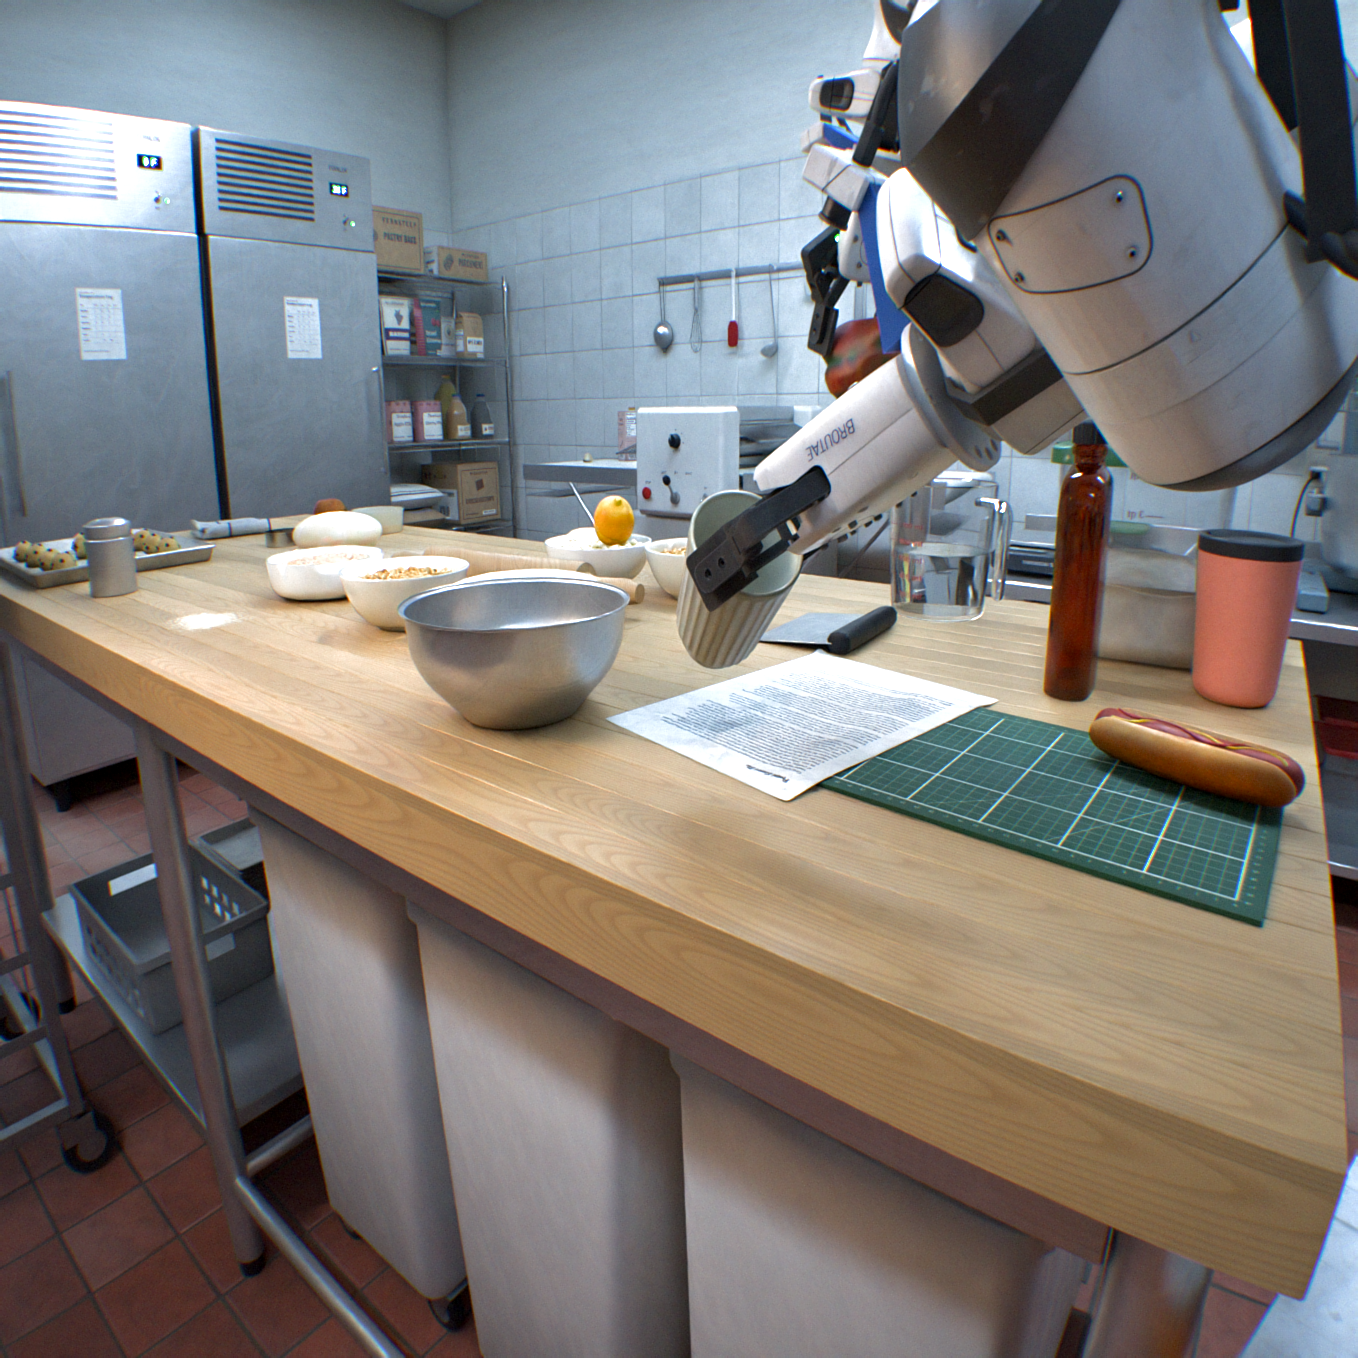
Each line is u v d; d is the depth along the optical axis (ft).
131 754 9.496
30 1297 3.698
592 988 1.844
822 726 2.250
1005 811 1.744
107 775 10.019
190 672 2.799
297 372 10.442
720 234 11.767
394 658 2.933
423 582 3.157
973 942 1.334
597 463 11.824
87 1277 3.878
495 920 2.028
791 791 1.861
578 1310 2.789
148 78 10.603
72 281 8.167
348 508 11.294
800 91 10.643
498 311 14.780
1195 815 1.694
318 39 12.531
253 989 4.958
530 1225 2.860
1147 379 0.816
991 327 1.121
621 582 3.435
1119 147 0.707
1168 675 2.640
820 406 11.290
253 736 2.372
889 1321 1.920
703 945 1.414
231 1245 4.169
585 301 13.511
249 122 11.880
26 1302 3.666
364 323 11.124
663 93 11.915
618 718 2.328
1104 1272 1.232
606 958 1.575
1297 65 0.634
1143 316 0.778
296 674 2.765
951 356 1.164
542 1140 2.692
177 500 9.426
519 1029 2.640
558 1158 2.656
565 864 1.602
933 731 2.183
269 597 3.954
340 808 2.117
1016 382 1.141
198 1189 4.491
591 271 13.323
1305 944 1.268
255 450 10.129
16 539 8.071
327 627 3.374
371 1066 3.399
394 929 3.145
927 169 0.829
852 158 1.353
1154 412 0.836
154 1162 4.642
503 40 13.617
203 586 4.252
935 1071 1.176
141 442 9.005
